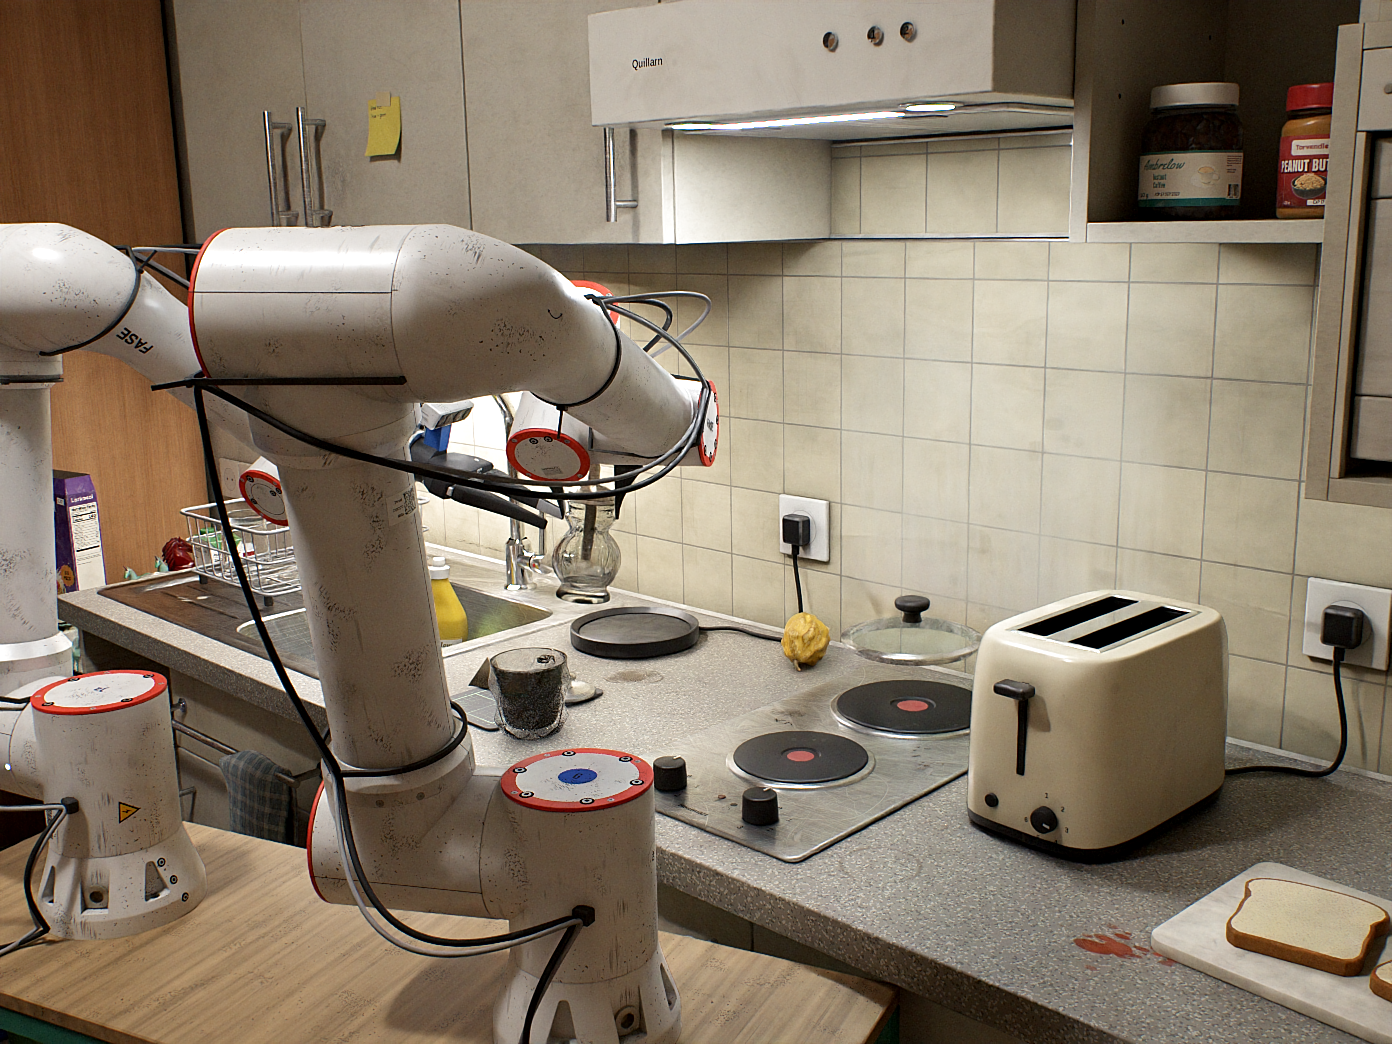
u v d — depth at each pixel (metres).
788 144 1.726
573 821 1.008
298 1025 1.116
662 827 1.354
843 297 1.807
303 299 0.873
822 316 1.836
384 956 1.218
